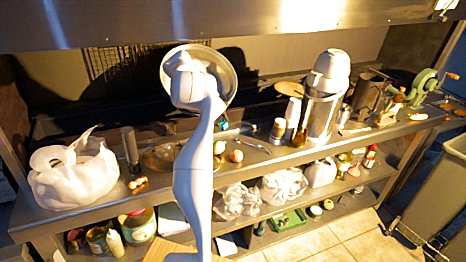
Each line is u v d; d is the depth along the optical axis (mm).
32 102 1226
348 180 1814
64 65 1190
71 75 1226
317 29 1089
